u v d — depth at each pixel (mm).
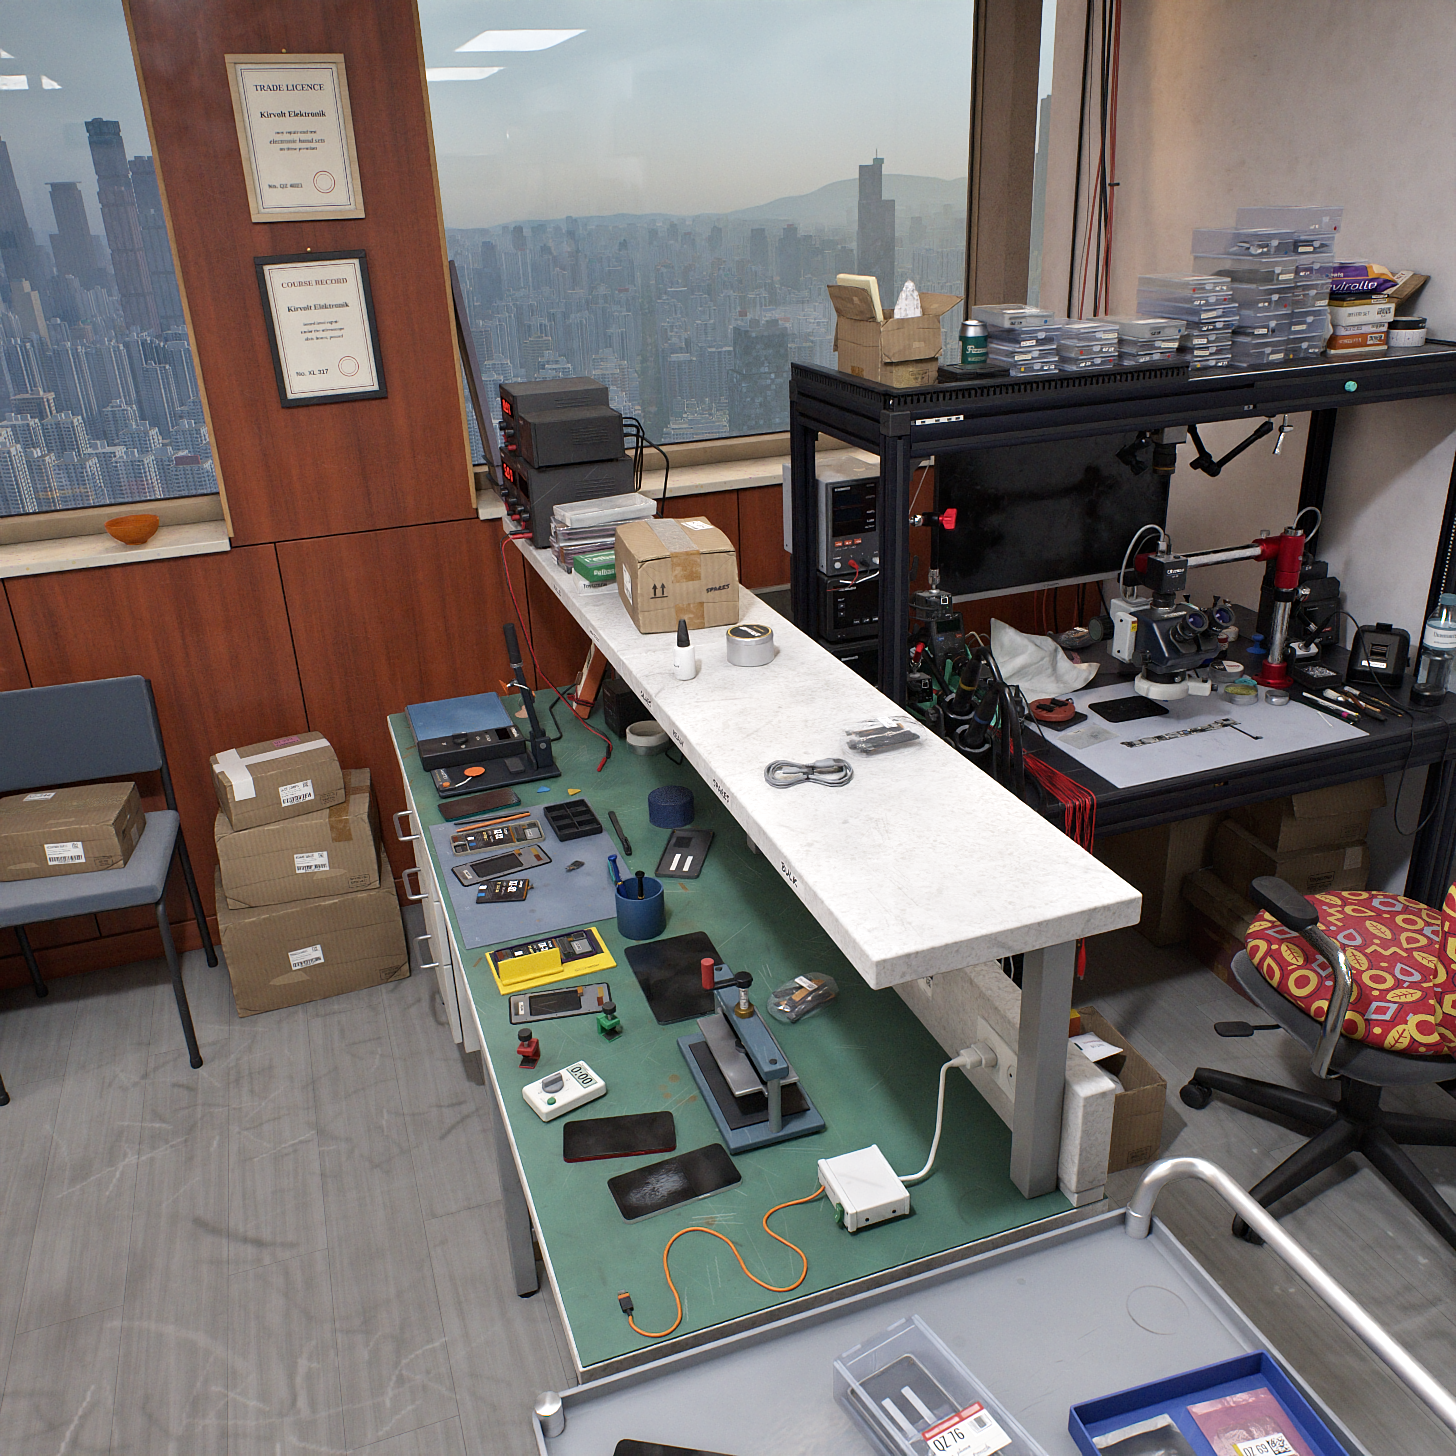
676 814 2296
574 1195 1486
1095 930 1287
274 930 3053
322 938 3107
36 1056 3004
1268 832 2937
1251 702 2705
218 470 2993
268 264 2865
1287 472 3168
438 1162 2624
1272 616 3027
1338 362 2451
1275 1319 2191
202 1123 2764
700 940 1955
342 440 3063
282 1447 2044
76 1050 3019
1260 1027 2370
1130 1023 2952
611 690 2660
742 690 1838
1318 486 3044
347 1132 2719
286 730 3275
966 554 2865
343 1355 2200
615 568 2249
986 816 1456
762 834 1459
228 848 2995
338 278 2924
